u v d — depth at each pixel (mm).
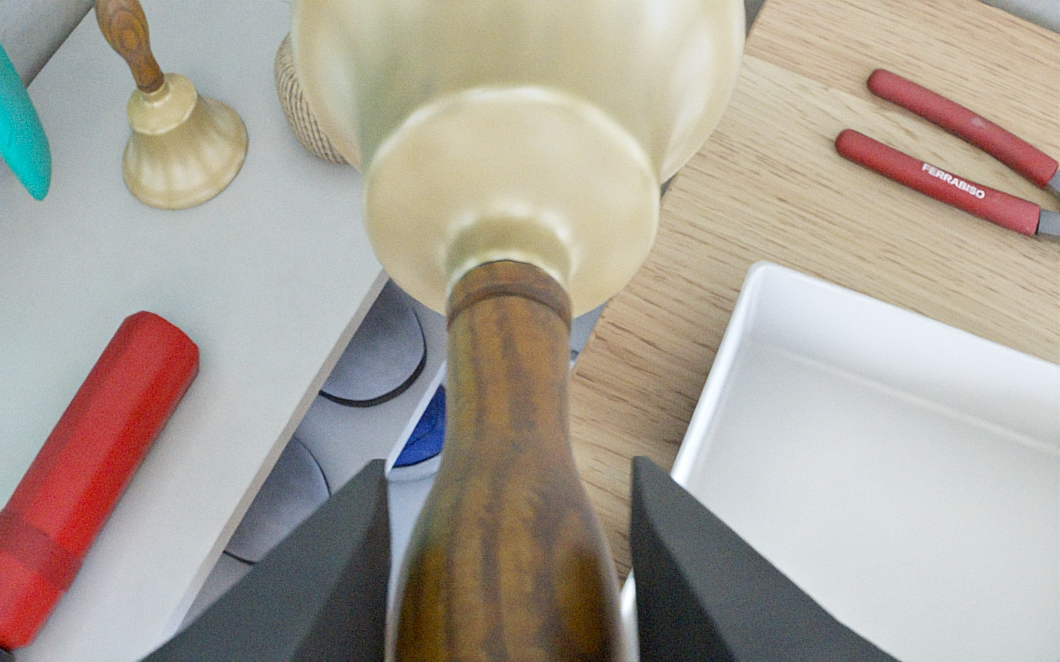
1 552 549
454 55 171
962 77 539
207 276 676
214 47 758
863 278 492
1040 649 410
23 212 707
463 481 129
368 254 676
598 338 487
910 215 505
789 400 466
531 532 121
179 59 756
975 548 431
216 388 642
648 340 485
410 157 168
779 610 92
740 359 475
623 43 180
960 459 449
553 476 131
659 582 107
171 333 610
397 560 985
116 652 574
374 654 111
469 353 148
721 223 509
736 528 443
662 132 185
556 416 142
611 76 173
